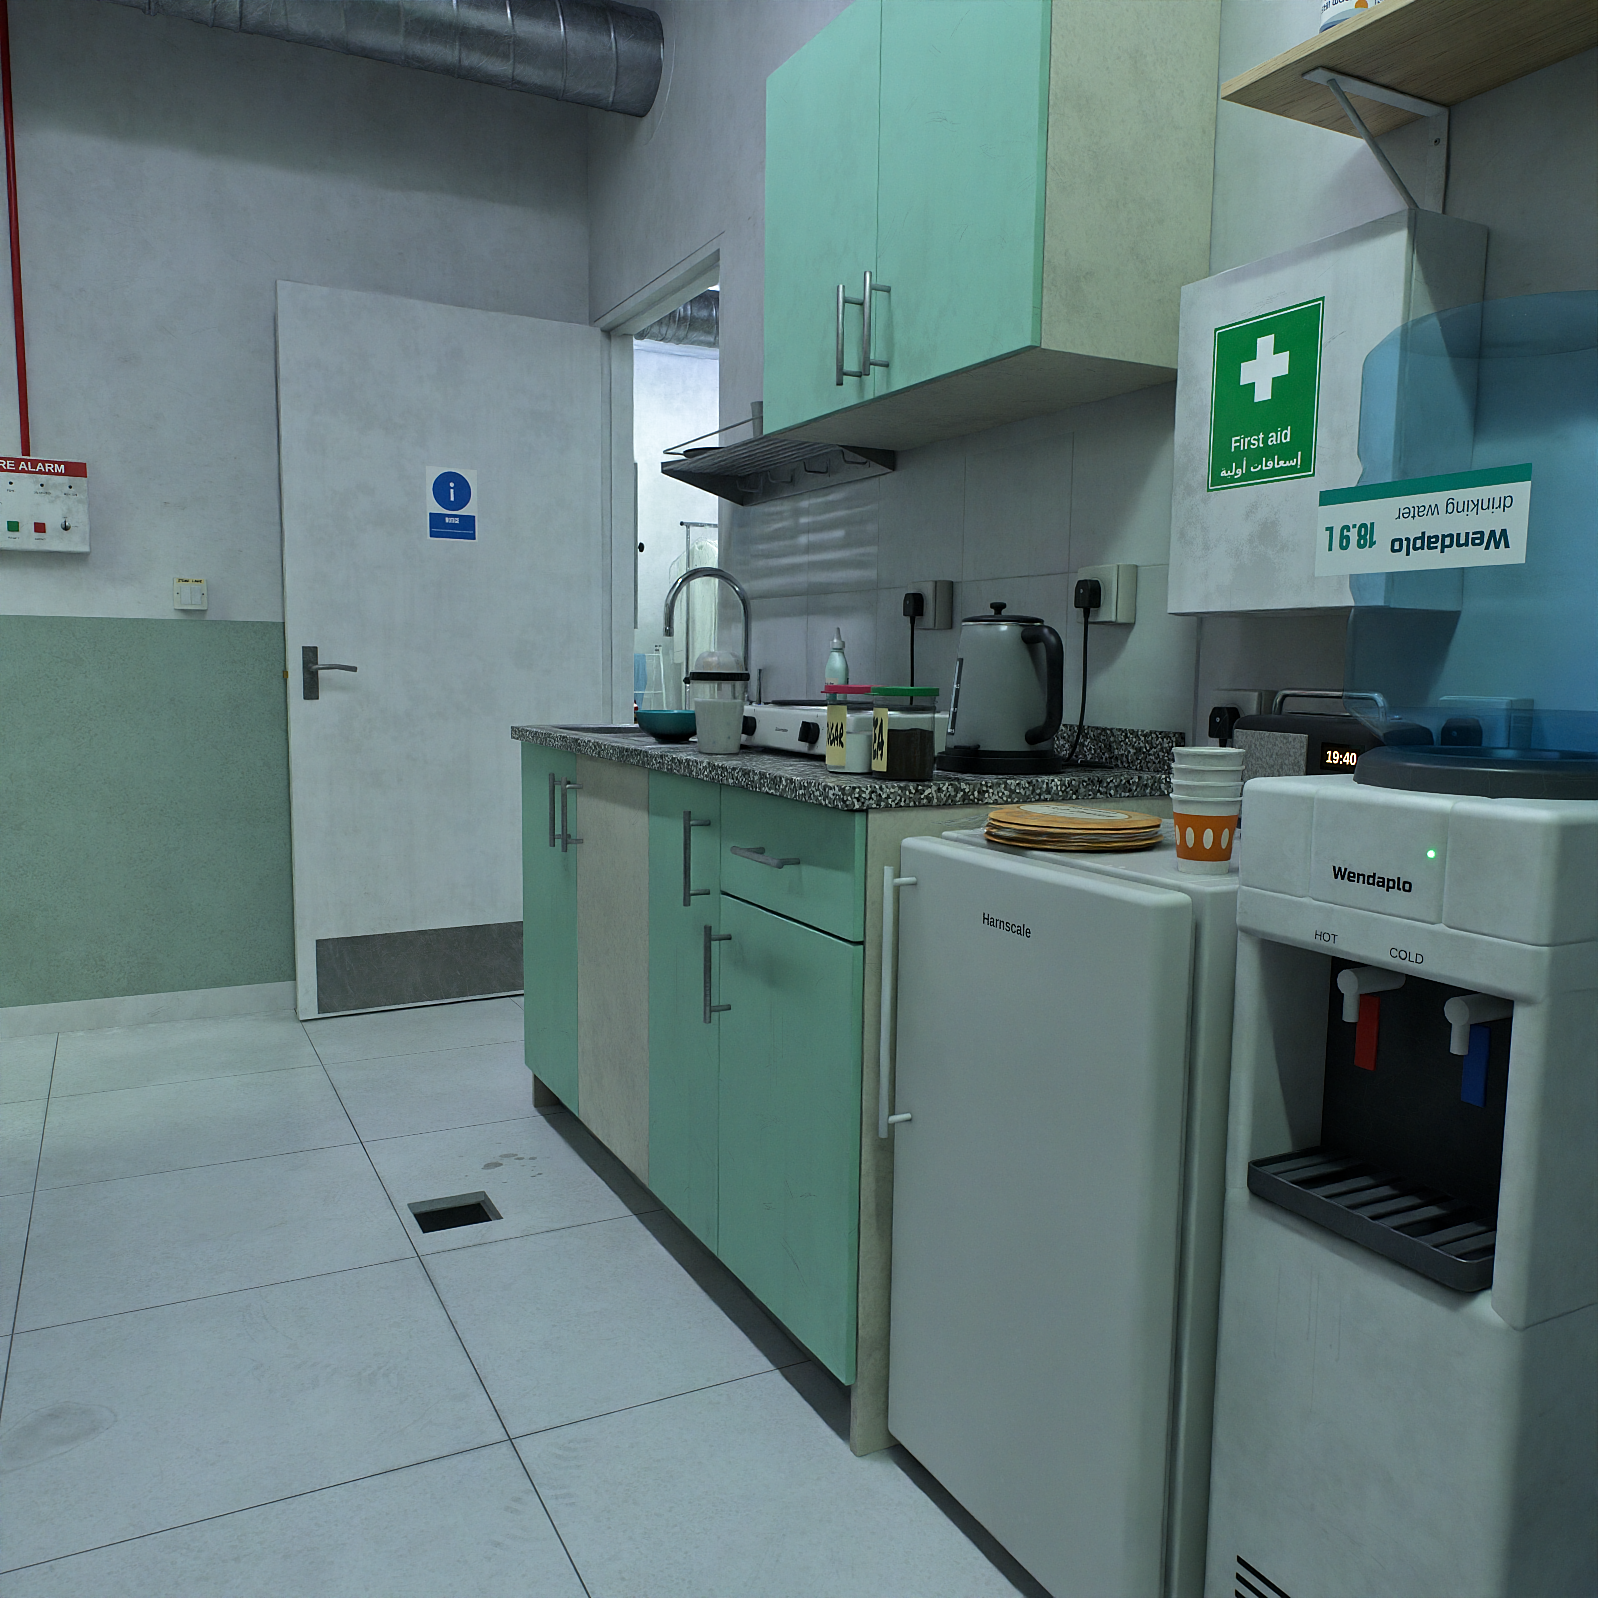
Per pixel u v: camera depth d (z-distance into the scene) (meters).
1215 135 1.796
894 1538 1.588
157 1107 3.064
